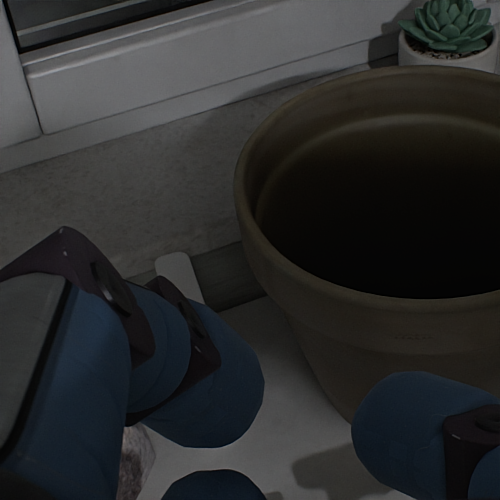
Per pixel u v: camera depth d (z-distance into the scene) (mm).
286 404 768
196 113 877
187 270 746
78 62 778
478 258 768
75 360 81
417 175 758
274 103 880
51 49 794
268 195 691
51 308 89
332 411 758
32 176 837
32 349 78
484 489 134
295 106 696
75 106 801
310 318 590
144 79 809
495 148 719
